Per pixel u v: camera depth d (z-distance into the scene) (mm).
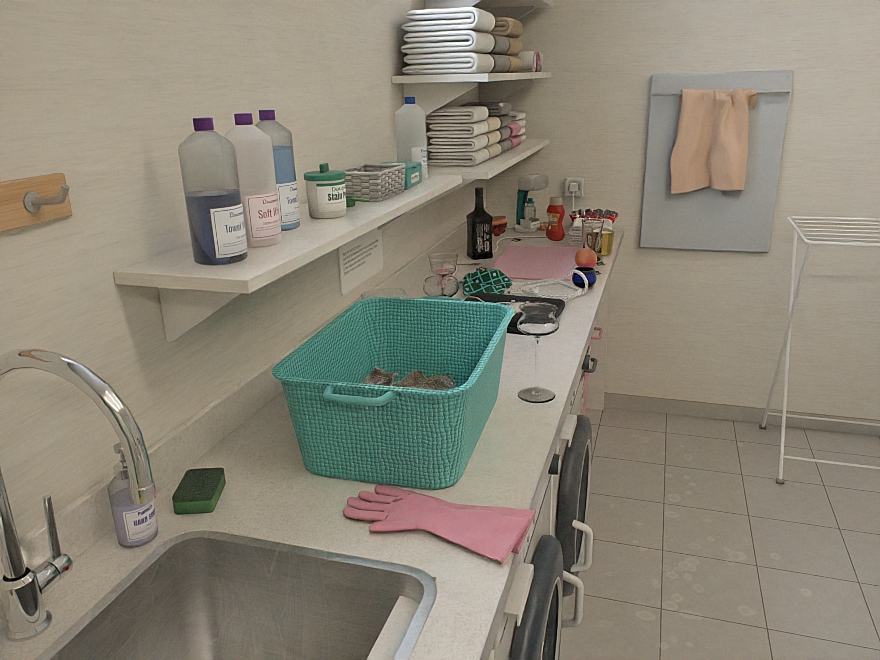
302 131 1681
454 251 2918
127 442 783
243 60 1433
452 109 2276
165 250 1251
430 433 1184
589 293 2319
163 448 1259
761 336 3263
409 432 1194
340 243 1359
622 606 2254
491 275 2414
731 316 3273
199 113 1313
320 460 1271
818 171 2984
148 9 1171
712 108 2961
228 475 1302
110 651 997
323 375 1414
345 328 1522
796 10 2829
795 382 3285
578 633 2151
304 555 1078
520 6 2987
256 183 1232
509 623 1272
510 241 3068
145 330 1218
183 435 1309
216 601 1158
